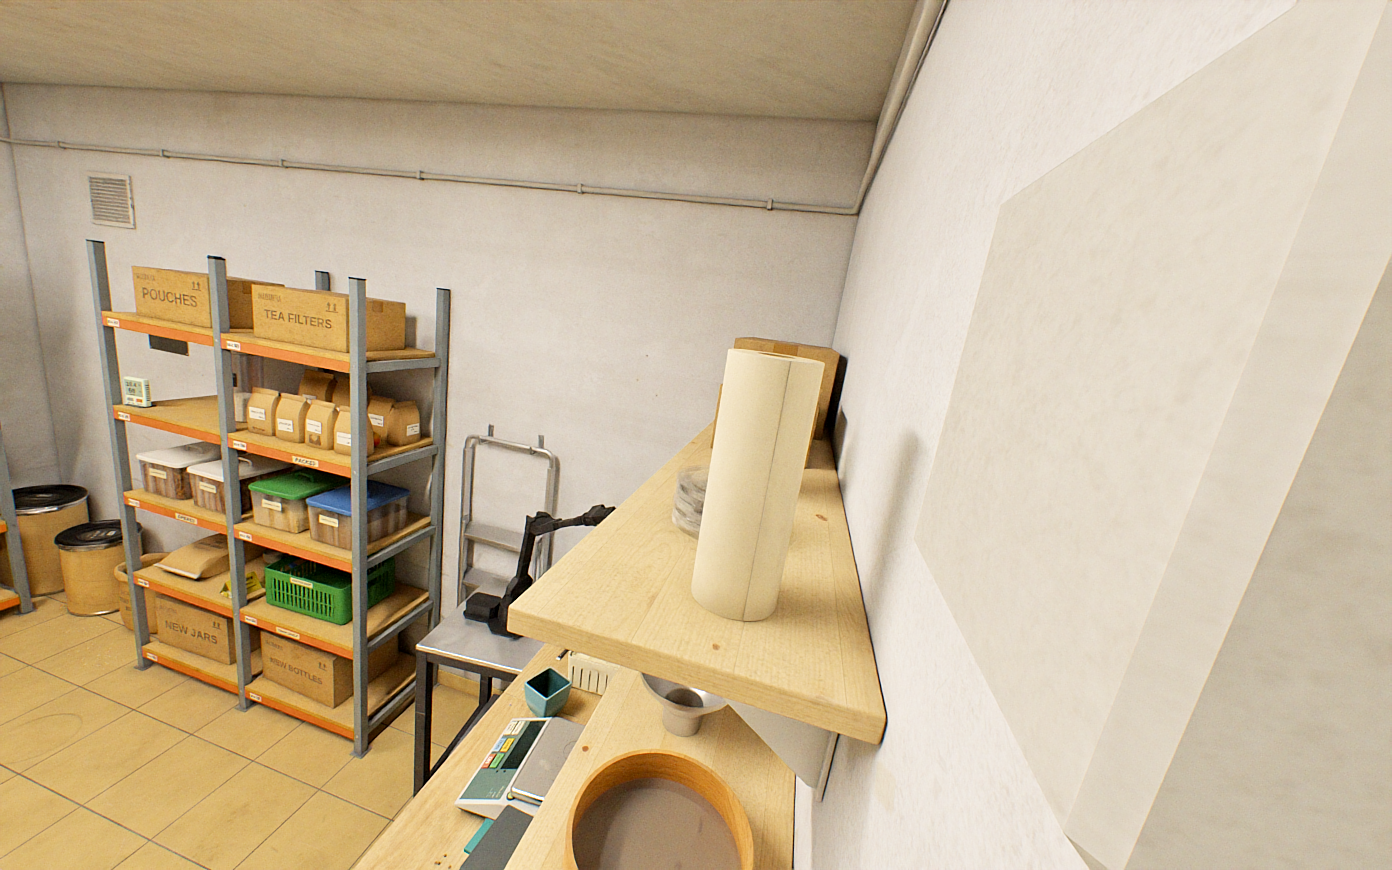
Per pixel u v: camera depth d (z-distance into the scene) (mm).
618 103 1726
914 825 225
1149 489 58
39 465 2903
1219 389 51
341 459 1832
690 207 1785
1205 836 53
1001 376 106
